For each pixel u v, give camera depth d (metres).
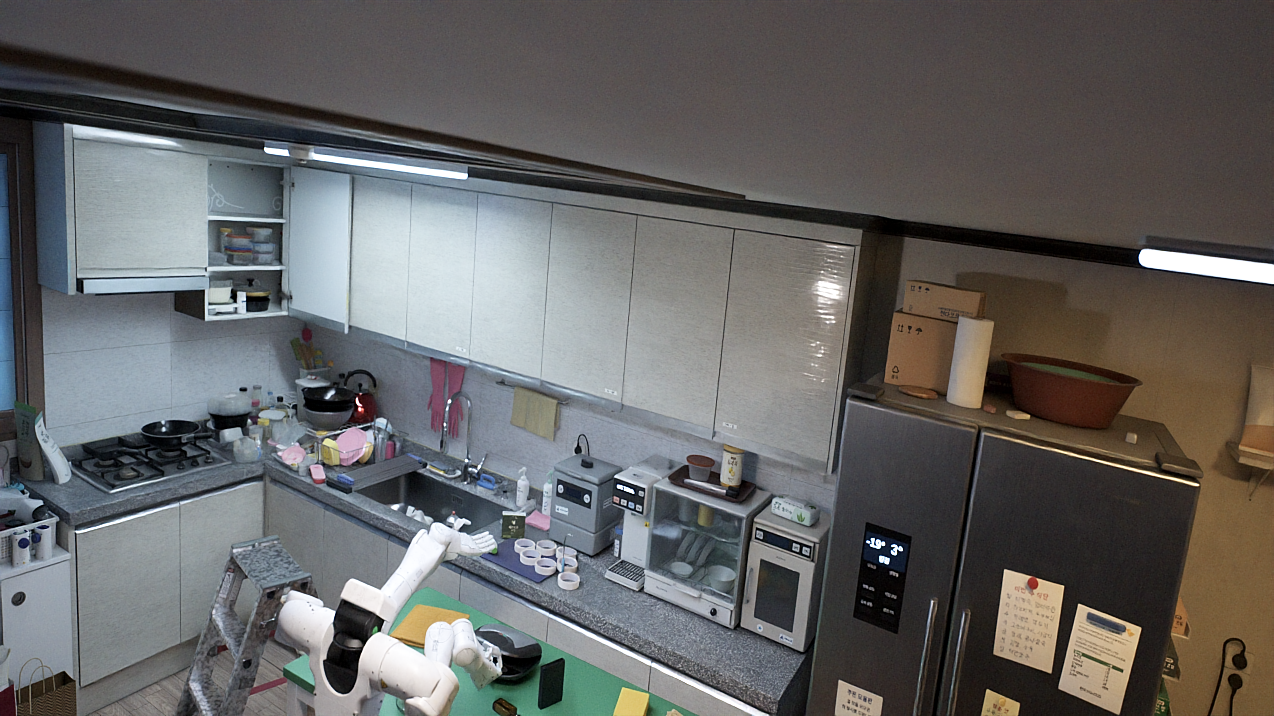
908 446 2.208
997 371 2.769
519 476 3.977
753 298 2.897
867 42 0.251
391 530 3.520
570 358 3.364
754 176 1.166
